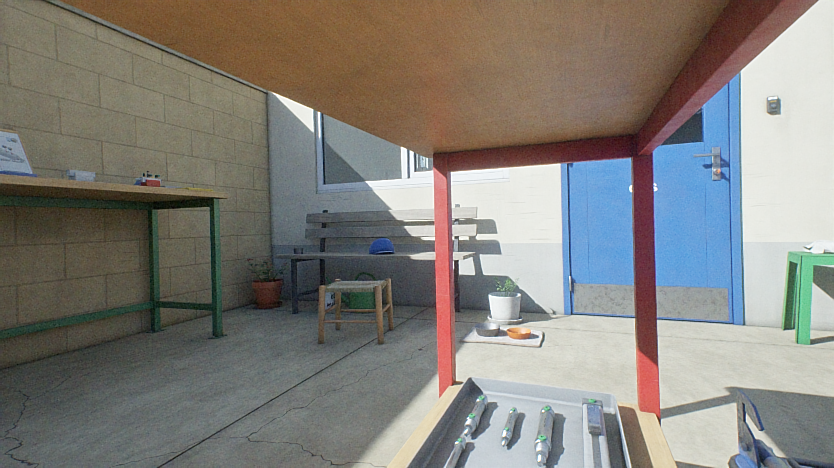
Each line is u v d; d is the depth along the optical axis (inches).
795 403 56.86
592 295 109.17
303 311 124.55
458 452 29.26
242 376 71.19
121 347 91.86
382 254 113.58
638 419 35.04
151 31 15.62
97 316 92.78
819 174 92.23
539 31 16.26
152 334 102.38
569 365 72.35
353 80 21.08
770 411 54.57
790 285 92.56
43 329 83.85
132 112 103.70
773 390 61.05
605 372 68.77
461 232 116.75
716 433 49.14
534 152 39.72
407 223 128.60
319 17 14.74
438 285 43.21
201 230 121.26
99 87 96.96
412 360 76.82
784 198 94.42
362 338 92.71
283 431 51.62
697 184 100.32
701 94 18.76
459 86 22.39
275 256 122.65
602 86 23.15
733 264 97.59
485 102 25.48
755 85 96.07
